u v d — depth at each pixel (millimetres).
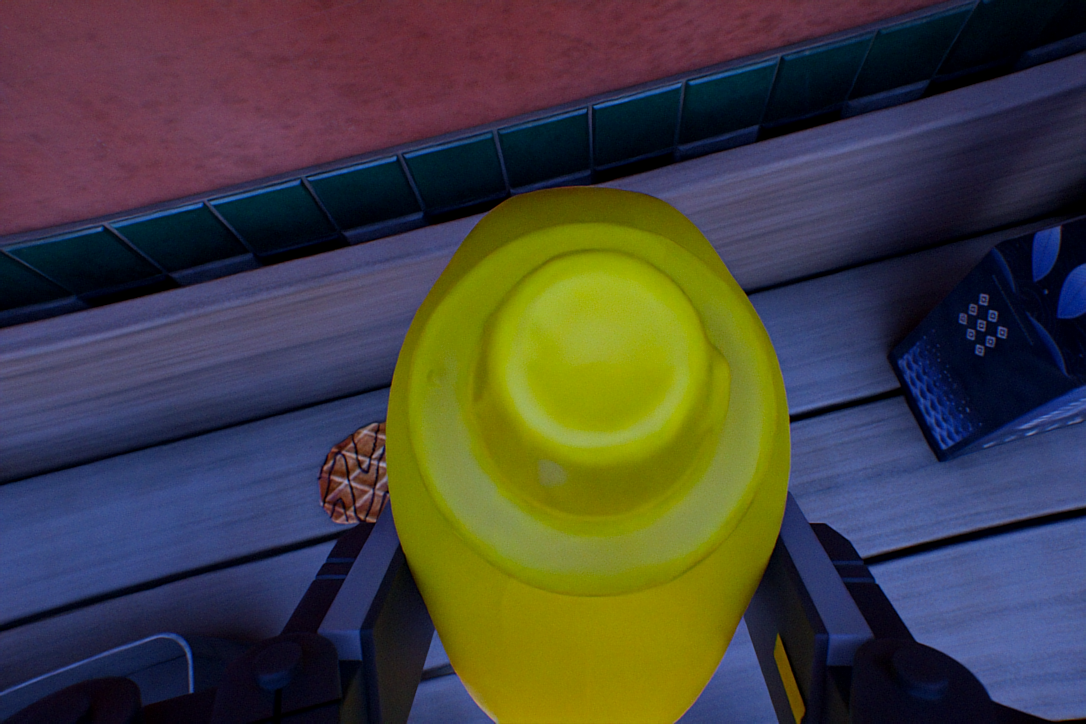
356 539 110
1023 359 317
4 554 441
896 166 370
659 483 65
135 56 281
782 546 98
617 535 71
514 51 320
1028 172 412
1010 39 388
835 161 352
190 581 425
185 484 447
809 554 96
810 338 447
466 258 104
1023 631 379
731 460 73
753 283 460
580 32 319
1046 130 375
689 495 72
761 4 330
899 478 412
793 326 451
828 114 406
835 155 347
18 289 381
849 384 434
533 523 72
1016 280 309
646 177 348
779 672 96
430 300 103
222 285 345
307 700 72
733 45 349
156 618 418
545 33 315
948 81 407
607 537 71
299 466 445
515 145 366
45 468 463
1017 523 517
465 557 88
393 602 92
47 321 346
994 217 457
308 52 296
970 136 362
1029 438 414
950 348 368
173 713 78
